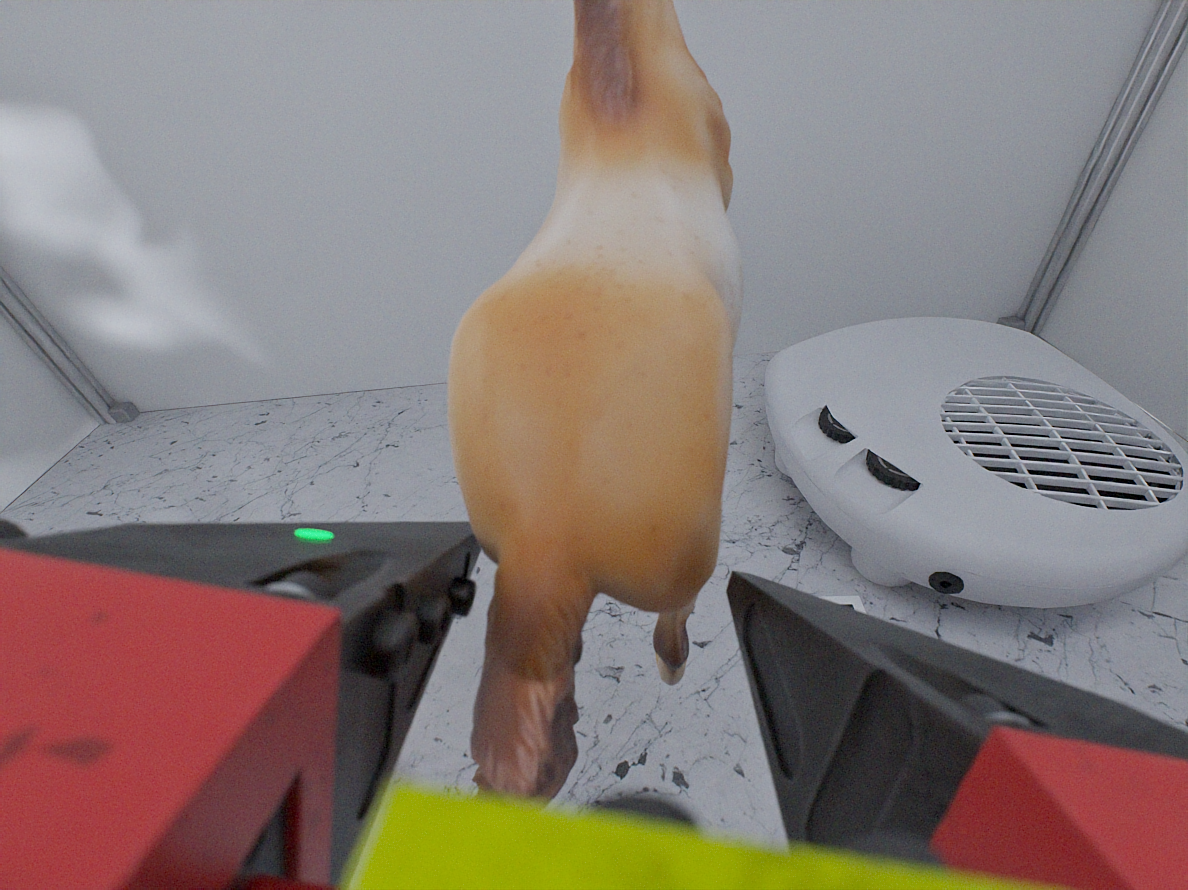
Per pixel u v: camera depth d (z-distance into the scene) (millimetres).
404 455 523
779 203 499
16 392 538
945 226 517
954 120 458
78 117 440
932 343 406
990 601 303
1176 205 430
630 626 358
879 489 326
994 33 420
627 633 354
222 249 513
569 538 76
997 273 550
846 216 509
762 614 87
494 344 81
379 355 594
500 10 403
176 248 511
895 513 308
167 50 413
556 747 88
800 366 426
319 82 429
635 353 75
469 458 84
